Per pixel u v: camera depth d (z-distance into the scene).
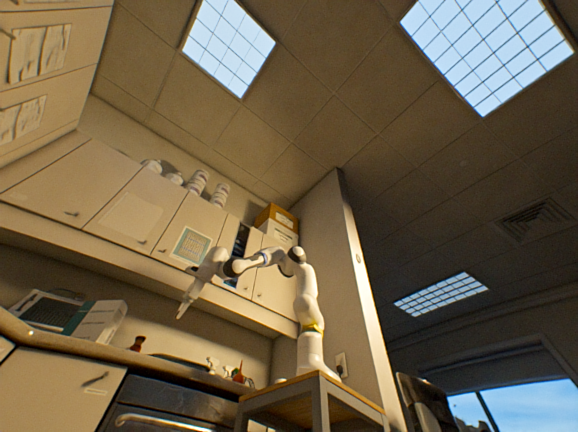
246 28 2.259
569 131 2.693
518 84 2.454
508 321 4.150
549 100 2.533
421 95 2.509
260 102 2.596
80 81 1.592
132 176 1.911
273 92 2.535
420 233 3.545
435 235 3.552
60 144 1.753
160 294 1.882
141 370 1.075
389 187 3.133
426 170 2.970
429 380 4.605
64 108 1.617
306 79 2.455
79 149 1.805
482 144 2.775
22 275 1.559
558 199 3.138
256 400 1.046
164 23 2.285
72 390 0.941
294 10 2.177
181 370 1.113
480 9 2.163
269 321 1.904
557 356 3.682
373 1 2.133
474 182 3.050
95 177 1.745
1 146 1.386
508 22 2.211
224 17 2.228
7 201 1.416
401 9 2.158
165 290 1.851
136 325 1.699
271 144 2.856
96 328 1.148
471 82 2.442
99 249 1.519
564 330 3.754
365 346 1.511
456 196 3.164
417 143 2.784
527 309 4.075
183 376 1.110
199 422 1.074
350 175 3.047
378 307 4.652
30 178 1.535
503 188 3.077
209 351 1.861
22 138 1.473
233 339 2.010
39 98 1.385
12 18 1.041
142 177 1.957
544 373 3.773
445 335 4.632
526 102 2.541
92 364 0.996
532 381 3.804
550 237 3.470
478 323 4.386
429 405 1.162
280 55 2.354
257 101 2.592
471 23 2.191
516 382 3.901
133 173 1.932
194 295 1.234
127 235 1.630
